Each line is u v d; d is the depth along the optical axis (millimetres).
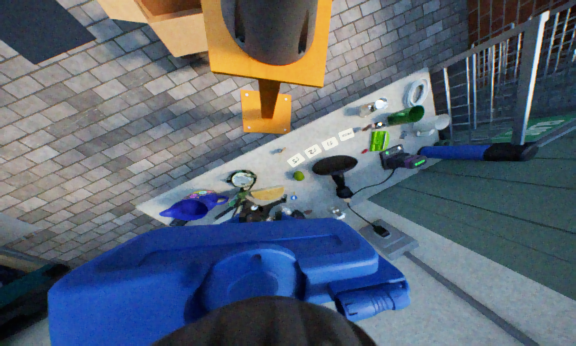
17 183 921
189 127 1022
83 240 1145
